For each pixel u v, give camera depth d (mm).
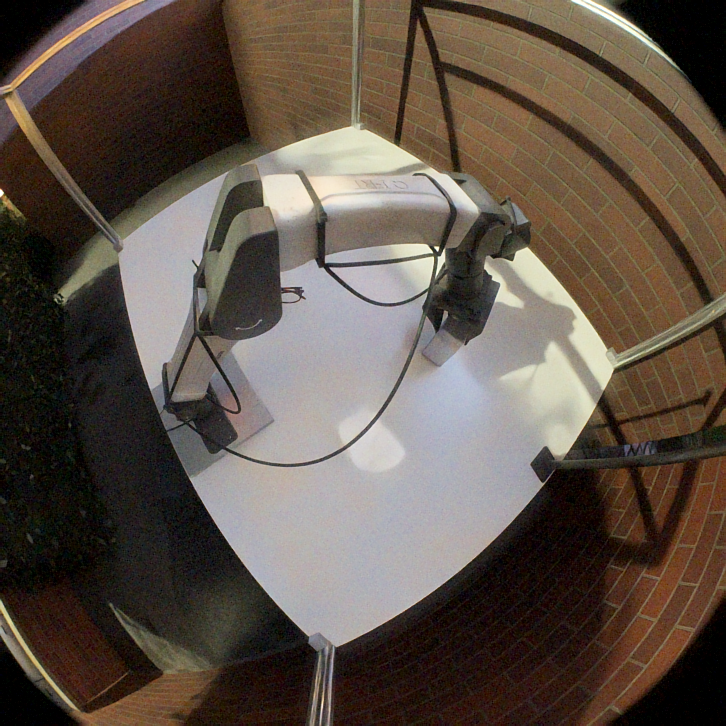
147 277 614
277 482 467
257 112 1736
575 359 542
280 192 155
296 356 542
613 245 472
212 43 974
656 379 486
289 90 1192
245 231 134
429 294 238
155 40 608
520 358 542
